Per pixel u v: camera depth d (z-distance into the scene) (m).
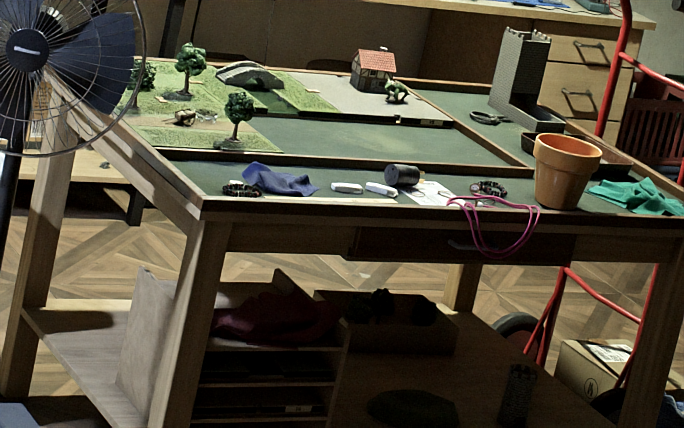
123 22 3.699
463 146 4.584
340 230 3.994
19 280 4.570
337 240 3.997
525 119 4.871
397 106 4.721
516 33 4.933
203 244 3.826
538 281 6.227
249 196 3.873
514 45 4.936
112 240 5.749
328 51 6.757
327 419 4.132
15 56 3.655
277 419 4.072
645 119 7.290
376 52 4.820
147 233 5.871
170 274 5.588
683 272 4.434
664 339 4.463
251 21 6.584
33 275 4.541
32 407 4.577
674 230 4.319
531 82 4.954
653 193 4.437
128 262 5.607
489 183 4.322
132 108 4.214
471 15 6.667
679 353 5.874
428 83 5.021
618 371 5.129
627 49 6.586
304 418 4.103
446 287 5.175
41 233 4.521
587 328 5.909
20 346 4.575
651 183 4.512
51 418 4.543
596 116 6.601
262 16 6.599
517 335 5.280
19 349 4.576
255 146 4.150
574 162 4.208
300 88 4.685
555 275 6.320
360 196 4.044
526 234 4.197
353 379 4.564
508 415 4.485
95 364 4.331
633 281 6.435
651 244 4.396
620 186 4.491
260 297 4.236
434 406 4.423
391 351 4.765
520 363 4.890
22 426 4.174
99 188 6.167
